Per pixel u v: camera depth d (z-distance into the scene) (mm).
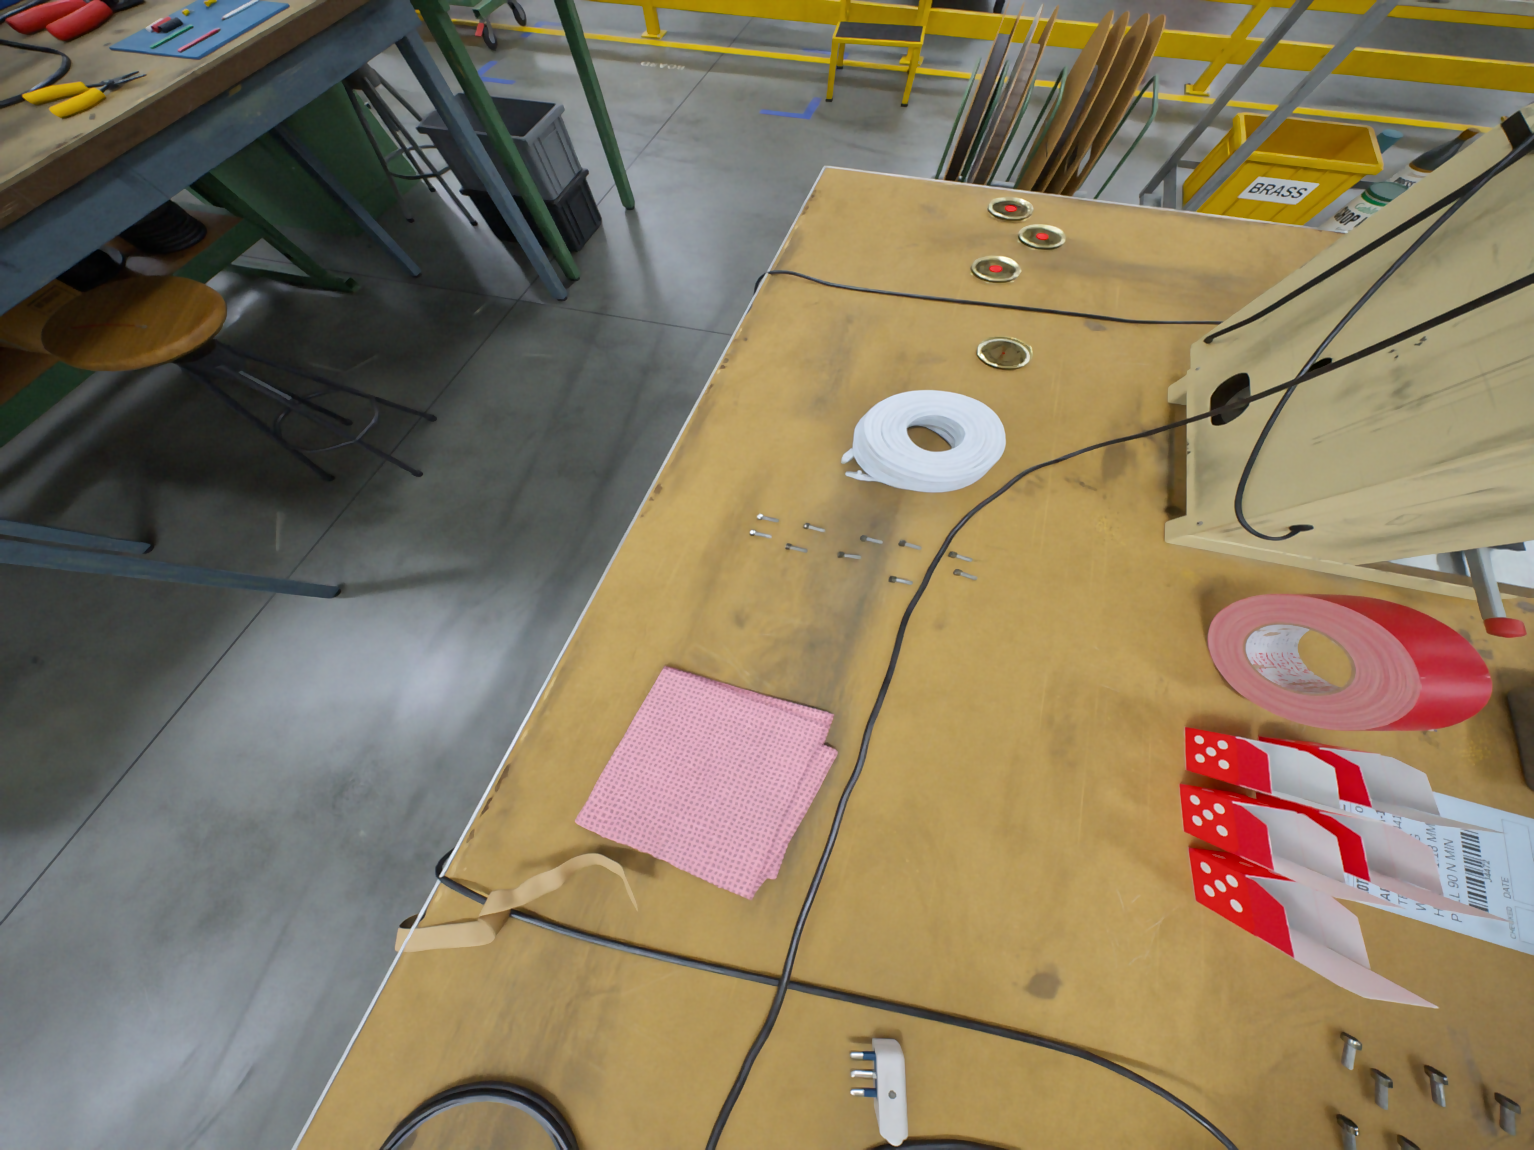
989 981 355
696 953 362
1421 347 325
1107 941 364
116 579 1263
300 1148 320
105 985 918
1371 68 2076
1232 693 439
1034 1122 324
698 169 2026
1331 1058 337
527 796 406
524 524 1328
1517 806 401
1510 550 436
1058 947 363
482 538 1310
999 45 1259
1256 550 470
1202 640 460
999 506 521
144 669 1166
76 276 1292
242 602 1236
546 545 1301
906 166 2031
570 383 1539
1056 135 1325
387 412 1492
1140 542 503
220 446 1440
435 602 1235
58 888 982
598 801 391
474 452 1428
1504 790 406
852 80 2332
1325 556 449
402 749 1090
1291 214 1432
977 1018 346
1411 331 280
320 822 1030
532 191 1400
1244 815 350
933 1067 335
